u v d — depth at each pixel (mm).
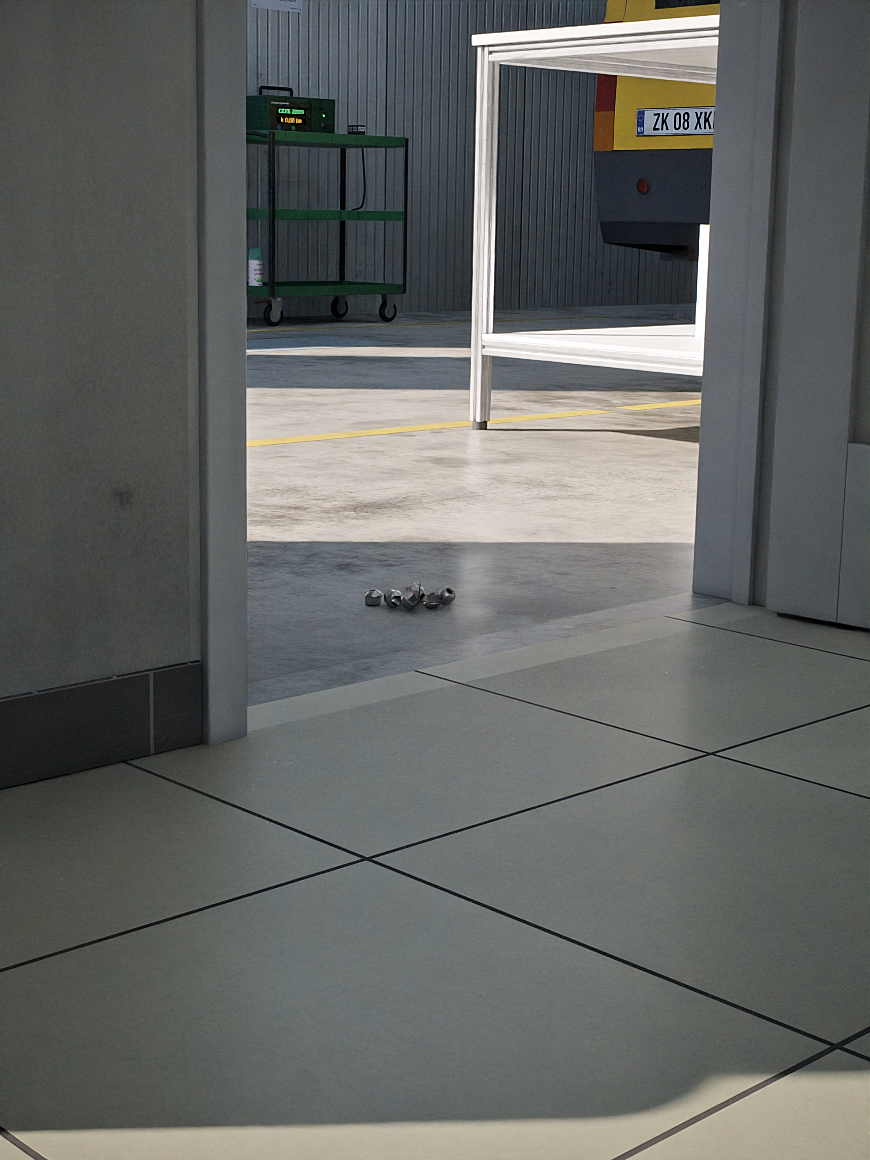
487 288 4329
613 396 5256
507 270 9849
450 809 1599
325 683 2017
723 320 2442
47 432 1611
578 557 2783
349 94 8904
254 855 1477
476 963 1273
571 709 1929
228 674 1778
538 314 9442
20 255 1565
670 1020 1188
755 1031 1174
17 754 1633
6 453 1586
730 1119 1059
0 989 1217
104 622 1684
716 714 1920
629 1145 1027
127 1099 1070
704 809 1612
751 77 2362
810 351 2300
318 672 2064
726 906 1386
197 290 1699
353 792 1641
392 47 9047
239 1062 1119
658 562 2755
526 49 4124
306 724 1855
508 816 1584
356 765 1721
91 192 1604
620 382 5698
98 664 1687
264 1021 1176
